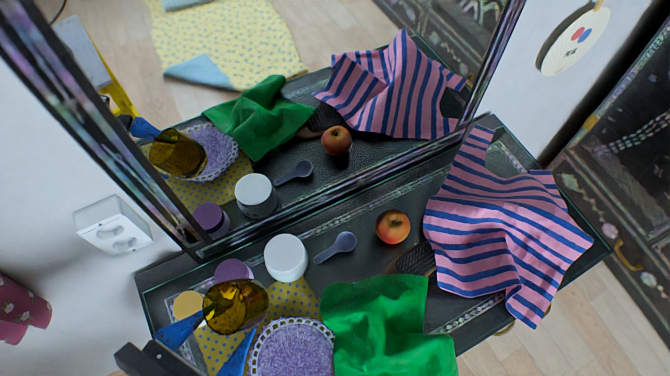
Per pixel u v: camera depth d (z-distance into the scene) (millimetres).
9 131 390
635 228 1225
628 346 1314
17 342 632
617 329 1346
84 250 630
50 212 520
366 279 714
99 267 694
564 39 787
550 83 1008
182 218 604
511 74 856
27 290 600
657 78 956
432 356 644
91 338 932
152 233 690
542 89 1015
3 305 536
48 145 433
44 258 593
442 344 633
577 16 781
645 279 1258
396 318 676
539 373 1285
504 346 1334
